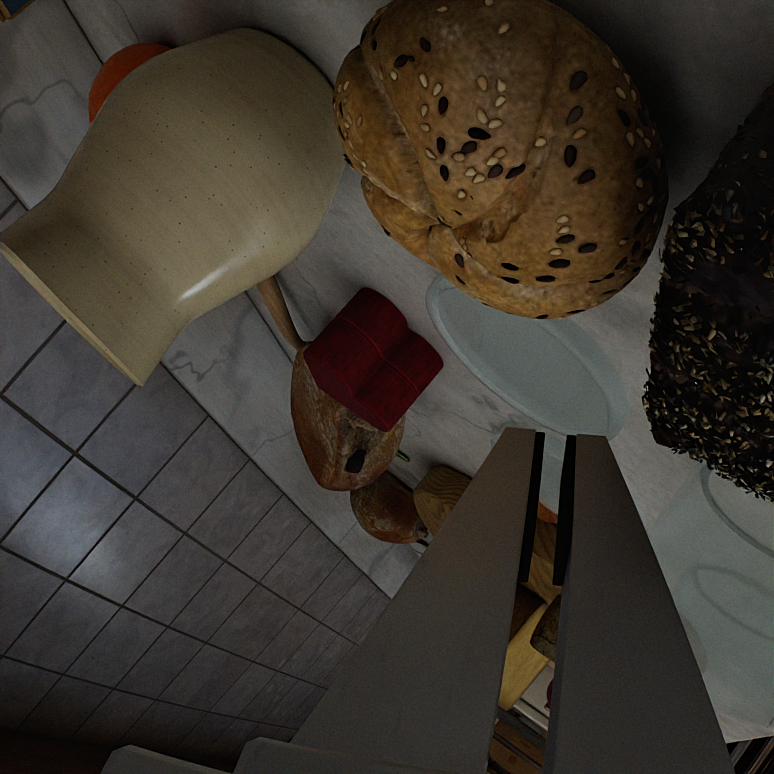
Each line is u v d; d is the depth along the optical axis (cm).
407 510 83.9
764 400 15.0
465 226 19.3
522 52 15.0
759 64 14.2
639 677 10.1
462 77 15.6
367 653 10.9
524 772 255.1
